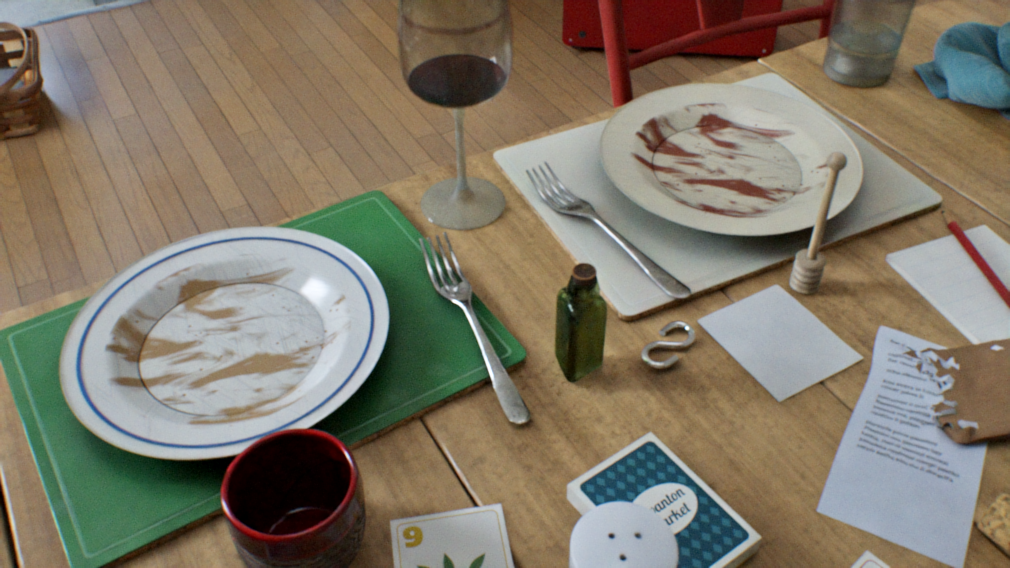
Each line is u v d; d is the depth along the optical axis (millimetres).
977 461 562
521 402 592
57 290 1784
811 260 657
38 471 554
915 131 821
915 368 611
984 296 660
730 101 812
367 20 2571
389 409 587
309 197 1992
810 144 769
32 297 1770
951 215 735
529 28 2533
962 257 691
